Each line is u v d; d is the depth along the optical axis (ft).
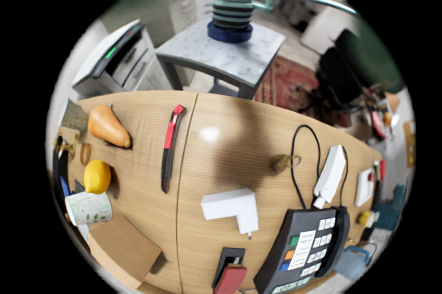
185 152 0.563
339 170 0.544
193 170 0.554
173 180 0.534
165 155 0.520
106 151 0.495
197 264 0.451
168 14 0.982
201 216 0.519
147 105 0.578
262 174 0.586
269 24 5.509
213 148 0.581
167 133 0.526
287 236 0.447
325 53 1.798
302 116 0.674
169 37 1.635
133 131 0.544
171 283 0.362
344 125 4.443
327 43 4.013
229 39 0.953
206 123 0.598
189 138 0.576
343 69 1.511
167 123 0.576
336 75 1.834
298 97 4.215
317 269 0.316
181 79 3.349
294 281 0.295
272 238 0.530
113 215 0.426
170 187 0.526
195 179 0.548
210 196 0.504
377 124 1.487
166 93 0.602
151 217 0.480
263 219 0.547
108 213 0.390
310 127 0.652
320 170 0.630
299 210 0.530
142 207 0.482
